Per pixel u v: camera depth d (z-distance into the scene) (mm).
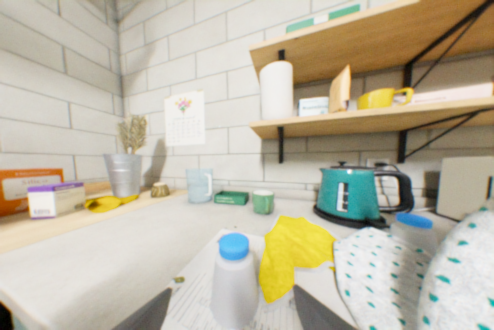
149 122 877
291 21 567
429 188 466
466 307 98
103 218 403
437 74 440
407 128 445
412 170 477
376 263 192
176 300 162
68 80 704
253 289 147
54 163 664
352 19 315
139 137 645
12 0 556
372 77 494
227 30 661
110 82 874
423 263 189
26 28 587
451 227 339
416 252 204
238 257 141
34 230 333
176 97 788
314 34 350
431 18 312
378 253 205
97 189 808
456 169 365
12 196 434
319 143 566
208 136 740
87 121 774
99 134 826
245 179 686
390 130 473
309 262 220
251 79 640
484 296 97
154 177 899
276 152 626
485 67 406
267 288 170
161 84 822
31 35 599
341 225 347
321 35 352
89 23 776
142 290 175
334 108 386
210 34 692
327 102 430
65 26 692
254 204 440
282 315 146
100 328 135
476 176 328
